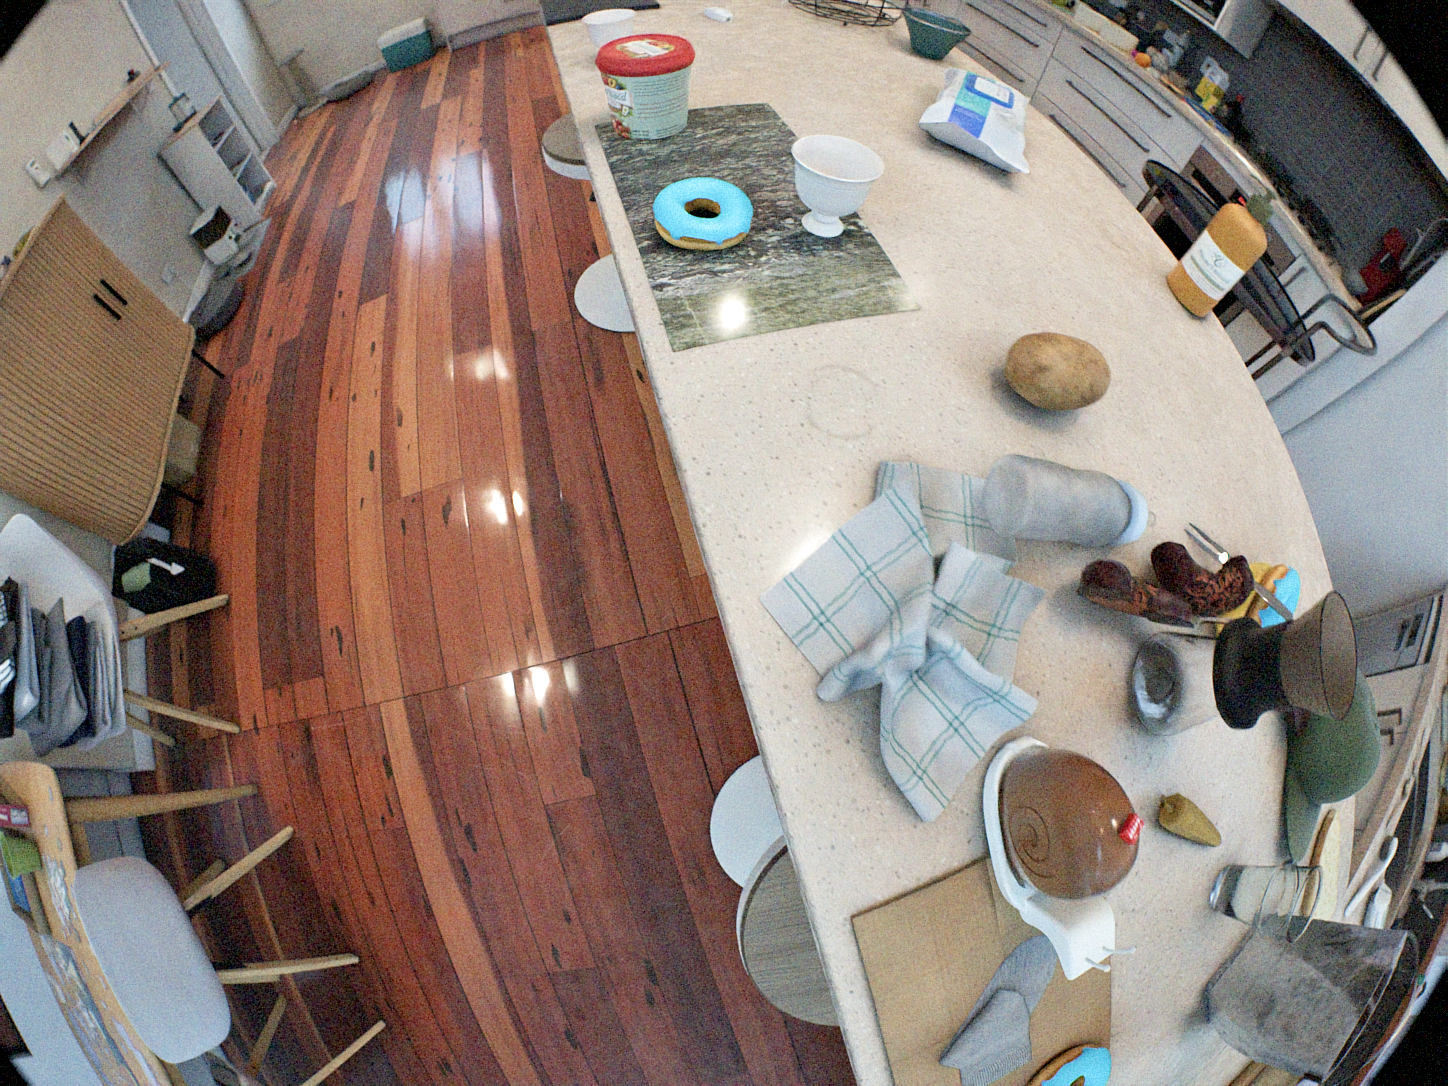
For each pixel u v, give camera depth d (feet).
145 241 3.804
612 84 1.373
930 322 1.360
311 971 3.063
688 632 4.058
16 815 0.984
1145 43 3.215
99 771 2.966
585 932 3.383
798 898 1.794
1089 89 4.111
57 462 2.167
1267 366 2.566
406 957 3.223
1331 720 0.781
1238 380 1.382
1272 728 0.990
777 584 1.142
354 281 5.241
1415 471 1.622
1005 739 1.042
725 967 3.303
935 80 1.918
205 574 3.963
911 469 1.205
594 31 1.659
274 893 3.282
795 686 1.085
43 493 2.104
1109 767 1.008
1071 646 1.098
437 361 4.805
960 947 0.889
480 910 3.404
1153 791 0.978
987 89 1.477
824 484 1.212
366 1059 2.792
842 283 1.389
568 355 4.782
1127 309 1.435
